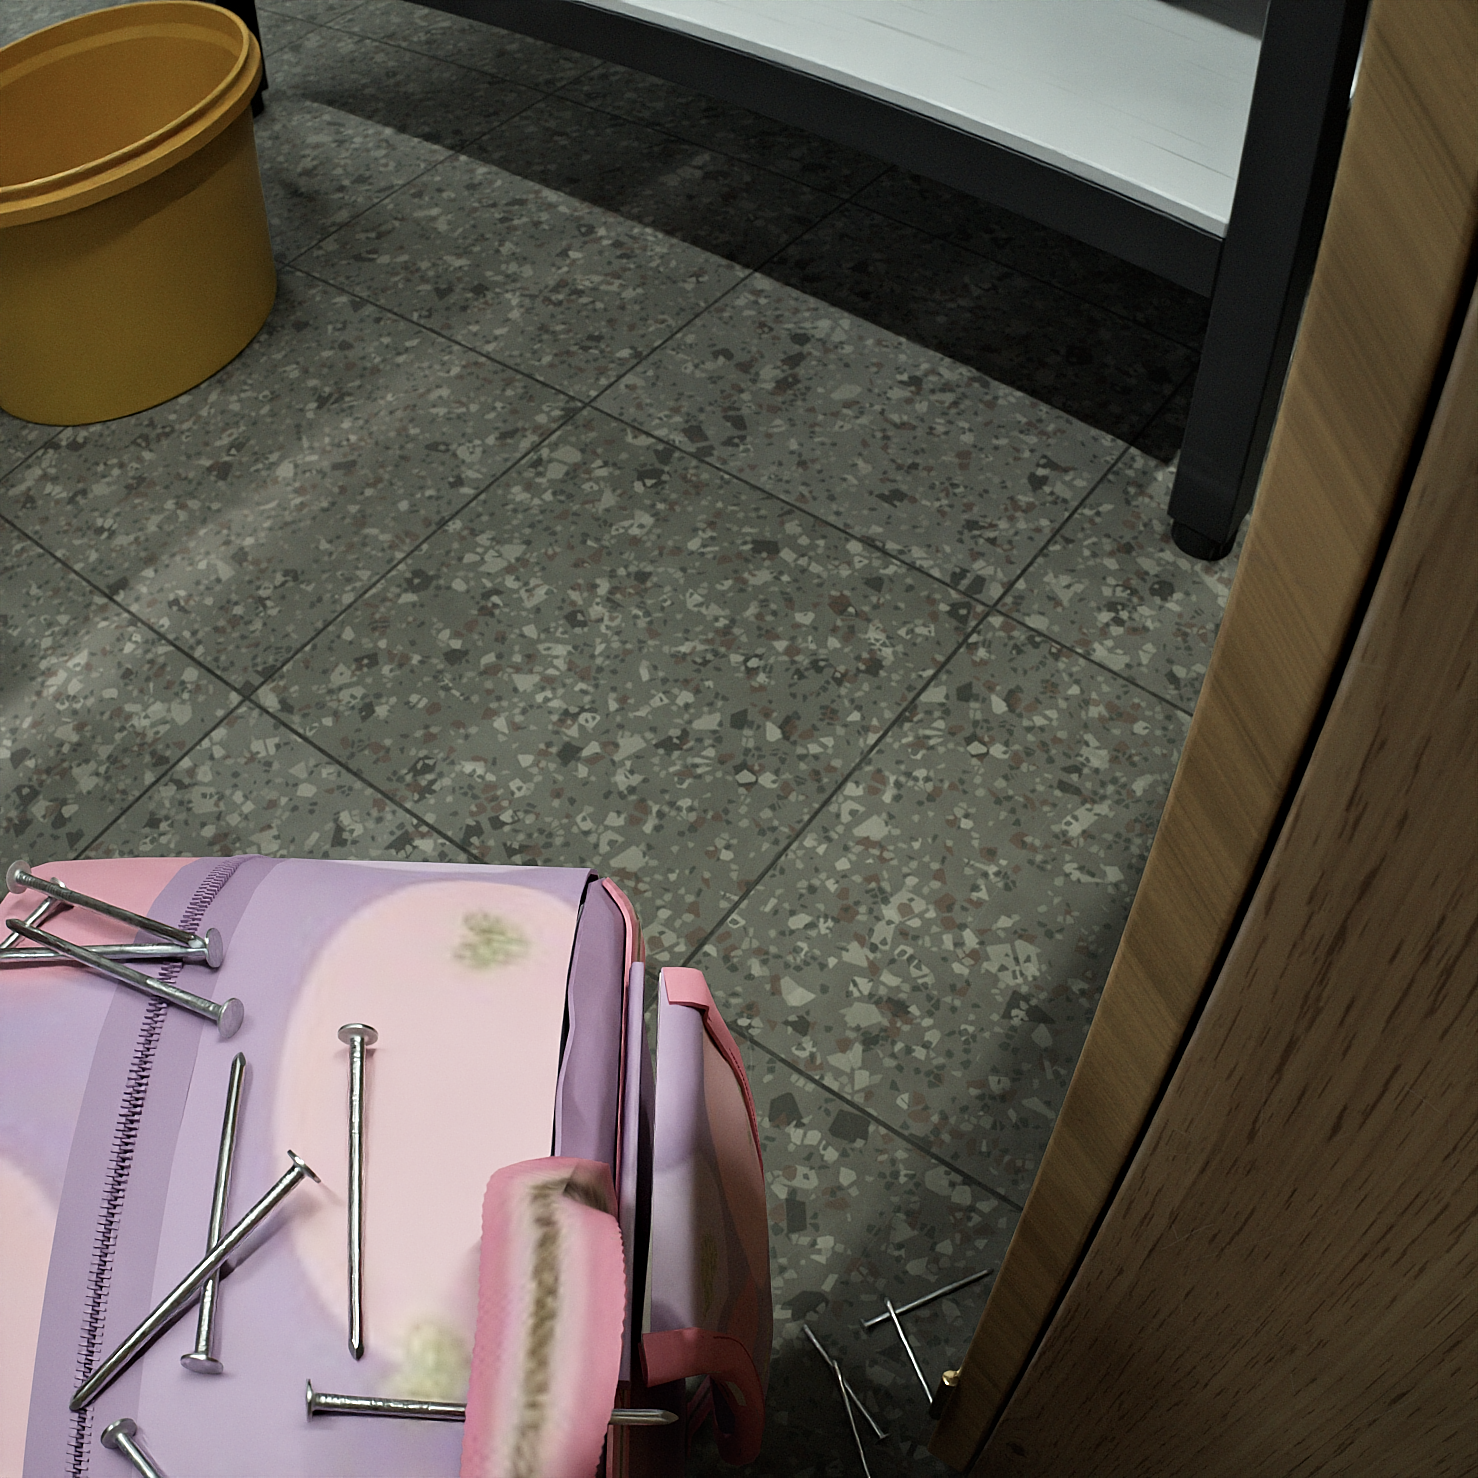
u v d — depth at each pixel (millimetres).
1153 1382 407
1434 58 151
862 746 878
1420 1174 276
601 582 952
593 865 832
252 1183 277
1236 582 223
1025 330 1102
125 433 1044
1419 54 152
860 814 851
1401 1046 257
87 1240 267
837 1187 724
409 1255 273
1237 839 256
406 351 1088
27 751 875
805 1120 745
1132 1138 338
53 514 996
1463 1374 310
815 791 860
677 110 1289
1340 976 256
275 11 1451
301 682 906
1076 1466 488
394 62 1361
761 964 796
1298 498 205
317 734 883
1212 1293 354
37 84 1055
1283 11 687
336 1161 282
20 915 336
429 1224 277
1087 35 925
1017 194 871
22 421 1057
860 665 913
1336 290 181
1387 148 163
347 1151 284
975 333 1099
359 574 957
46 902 330
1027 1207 389
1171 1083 310
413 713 892
